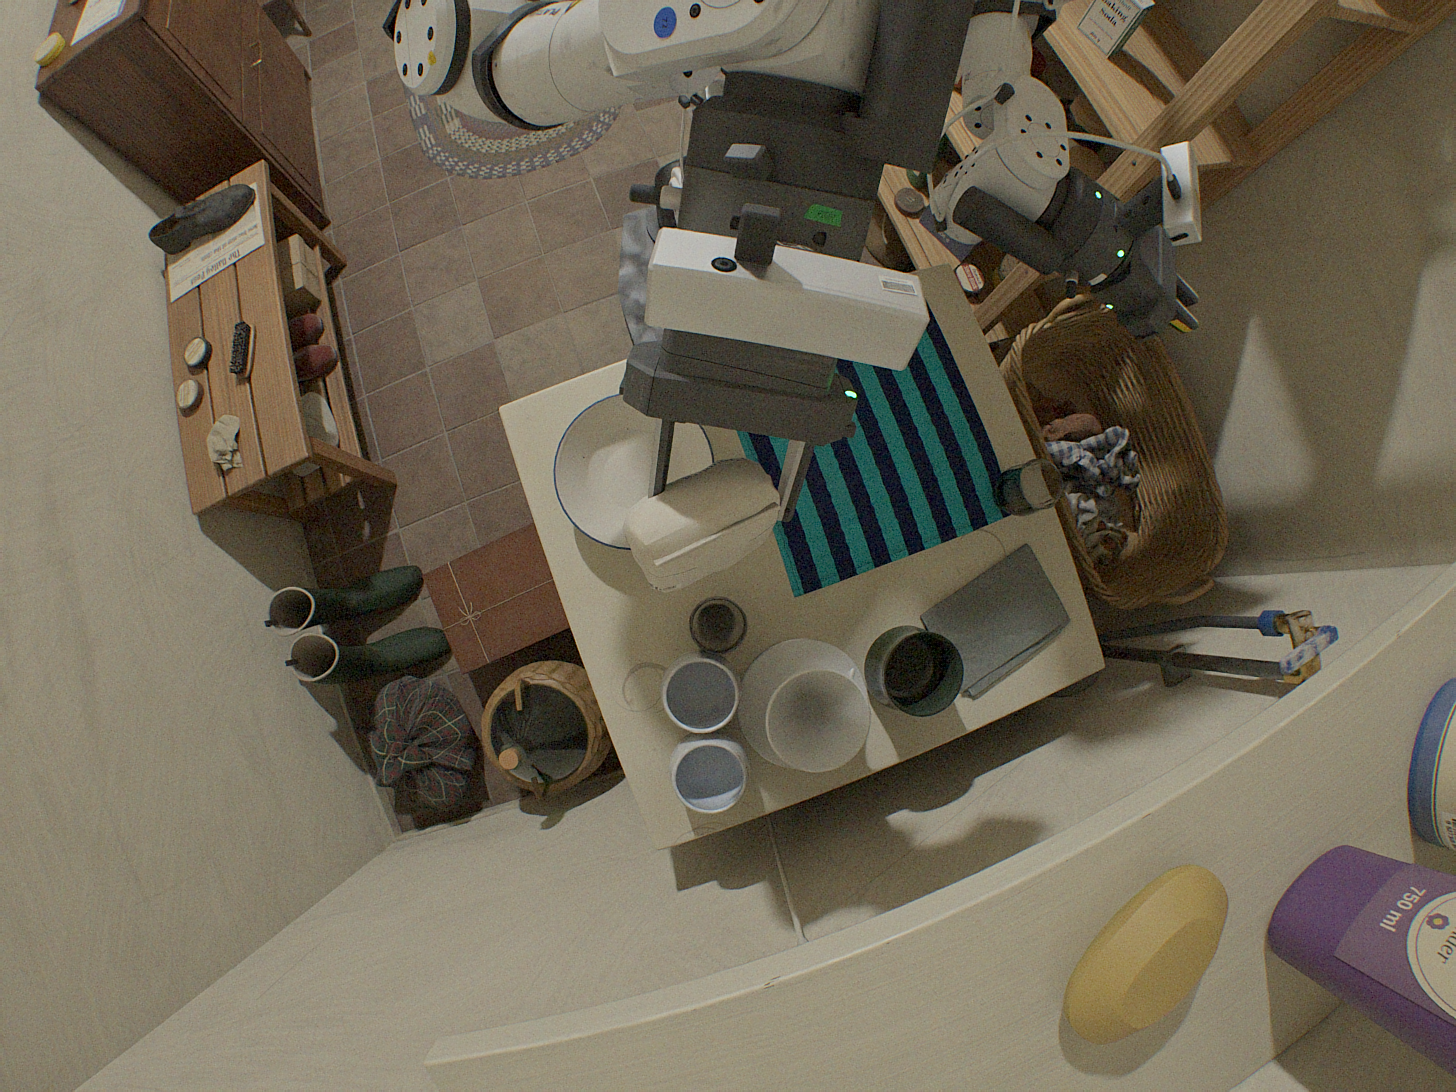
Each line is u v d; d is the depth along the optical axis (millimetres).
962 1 162
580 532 684
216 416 1102
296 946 850
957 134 937
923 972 203
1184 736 577
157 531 996
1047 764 679
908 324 181
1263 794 206
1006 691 674
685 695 663
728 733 635
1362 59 388
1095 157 821
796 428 299
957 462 688
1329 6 293
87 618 771
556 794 1456
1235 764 207
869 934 211
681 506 332
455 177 1601
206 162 1152
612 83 264
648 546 326
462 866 1094
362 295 1579
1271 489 865
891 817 722
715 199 228
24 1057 389
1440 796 183
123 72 803
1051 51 912
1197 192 352
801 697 647
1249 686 598
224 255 1120
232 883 884
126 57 777
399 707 1357
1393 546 642
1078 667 675
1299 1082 176
